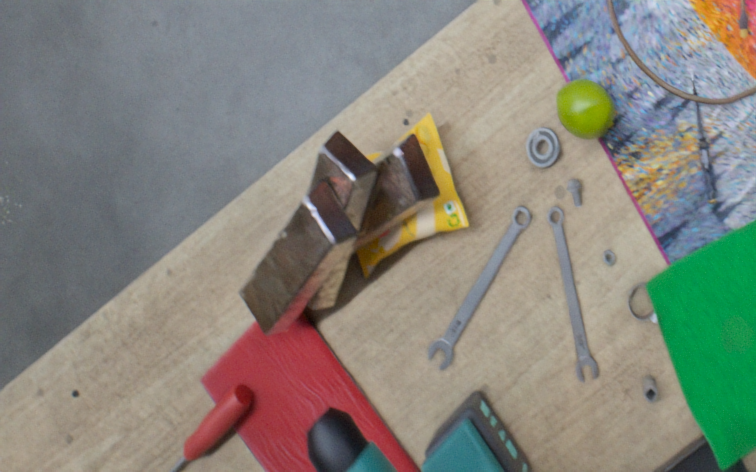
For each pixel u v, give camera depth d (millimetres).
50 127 1688
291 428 775
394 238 756
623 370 782
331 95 1690
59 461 779
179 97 1690
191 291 785
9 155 1686
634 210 788
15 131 1687
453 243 786
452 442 706
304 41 1694
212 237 787
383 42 1694
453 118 791
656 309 769
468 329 783
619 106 789
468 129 791
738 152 788
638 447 779
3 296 1675
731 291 780
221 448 779
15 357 1670
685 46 792
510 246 781
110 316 784
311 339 775
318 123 1688
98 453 779
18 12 1697
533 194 788
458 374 782
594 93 734
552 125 791
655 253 786
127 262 1677
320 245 675
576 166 789
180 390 781
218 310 784
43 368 782
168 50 1694
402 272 785
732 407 773
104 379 782
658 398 781
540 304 784
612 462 779
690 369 779
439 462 706
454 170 789
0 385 1668
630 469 778
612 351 783
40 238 1679
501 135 790
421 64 793
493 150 790
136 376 782
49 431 780
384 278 785
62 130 1687
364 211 719
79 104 1689
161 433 780
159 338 783
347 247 692
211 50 1694
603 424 780
